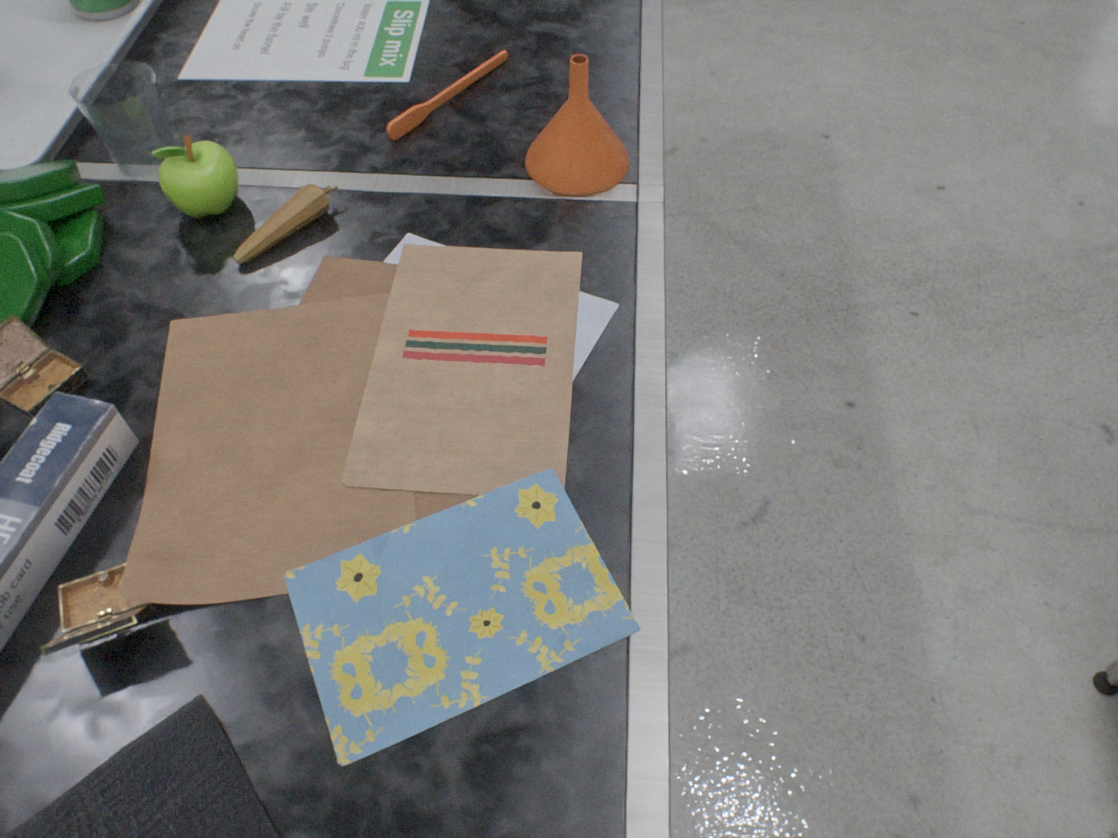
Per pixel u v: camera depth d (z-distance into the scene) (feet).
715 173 7.354
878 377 5.972
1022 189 7.208
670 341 6.185
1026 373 5.987
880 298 6.437
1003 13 8.961
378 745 1.875
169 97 3.399
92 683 1.967
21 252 2.558
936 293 6.467
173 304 2.702
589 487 2.282
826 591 4.995
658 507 2.244
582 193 3.012
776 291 6.487
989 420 5.741
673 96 8.058
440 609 2.070
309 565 2.136
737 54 8.495
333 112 3.329
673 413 5.790
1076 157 7.471
